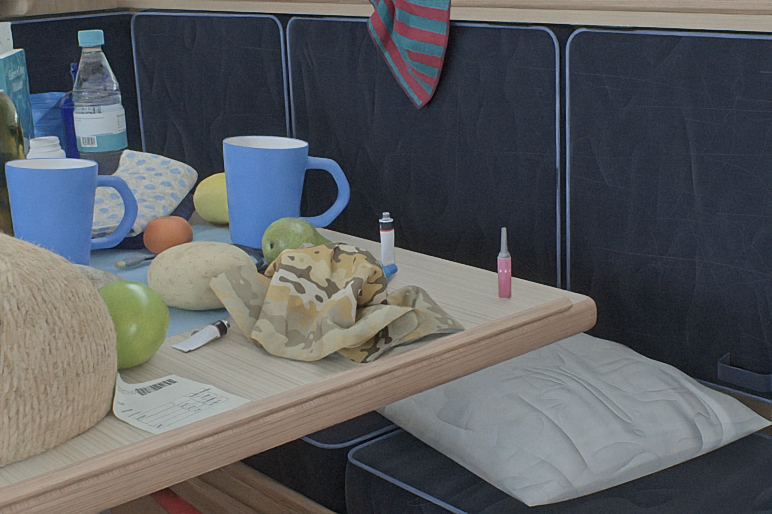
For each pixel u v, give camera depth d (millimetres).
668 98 1505
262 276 1004
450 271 1155
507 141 1739
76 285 790
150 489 776
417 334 960
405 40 1774
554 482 1249
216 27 2231
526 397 1352
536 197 1721
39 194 1152
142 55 2409
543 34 1651
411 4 1773
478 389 1389
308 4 1990
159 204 1332
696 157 1488
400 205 1949
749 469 1368
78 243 1183
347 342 895
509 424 1319
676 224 1533
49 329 755
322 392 856
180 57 2321
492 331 963
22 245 796
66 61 2365
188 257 1040
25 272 759
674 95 1497
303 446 1537
